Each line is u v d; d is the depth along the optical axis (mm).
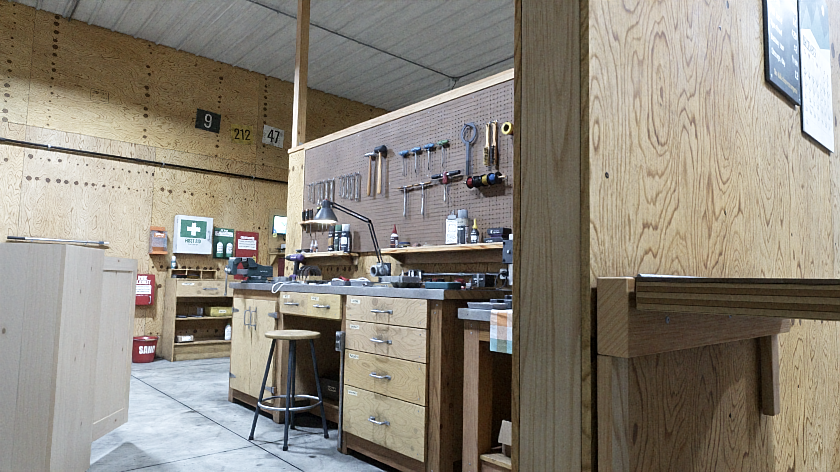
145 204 6102
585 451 610
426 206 3399
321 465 2681
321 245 4330
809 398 1215
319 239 4360
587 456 608
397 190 3634
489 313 2194
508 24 5644
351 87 7572
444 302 2390
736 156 968
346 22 5672
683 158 812
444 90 7616
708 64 898
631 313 590
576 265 635
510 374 2678
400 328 2550
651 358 713
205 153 6582
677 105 806
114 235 5878
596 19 657
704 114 876
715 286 521
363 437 2710
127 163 5997
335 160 4258
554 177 666
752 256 1001
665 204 763
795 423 1134
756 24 1082
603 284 610
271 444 3006
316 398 3243
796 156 1236
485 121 3007
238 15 5567
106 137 5870
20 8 5409
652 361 714
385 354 2623
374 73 7046
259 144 7060
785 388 1098
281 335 3009
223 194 6708
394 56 6404
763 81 1095
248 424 3410
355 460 2766
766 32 1103
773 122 1128
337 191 4204
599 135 649
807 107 1292
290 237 4788
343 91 7739
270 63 6789
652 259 728
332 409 3373
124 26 5859
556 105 672
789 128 1208
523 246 695
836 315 448
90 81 5793
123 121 5990
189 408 3796
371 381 2692
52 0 5342
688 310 538
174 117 6358
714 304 520
